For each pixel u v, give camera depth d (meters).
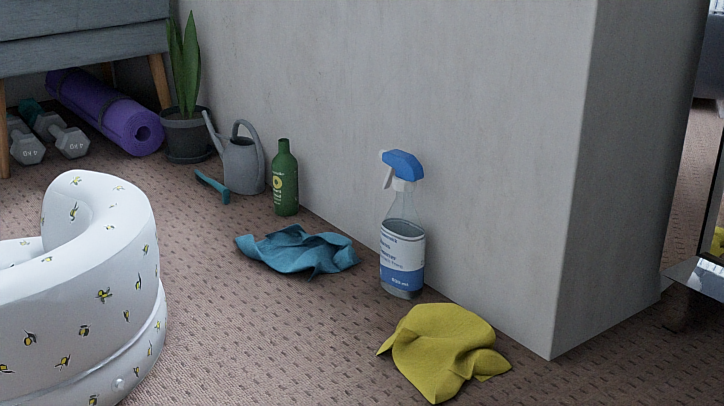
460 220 1.316
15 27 1.742
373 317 1.340
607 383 1.180
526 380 1.186
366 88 1.436
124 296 1.085
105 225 1.096
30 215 1.688
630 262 1.279
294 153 1.714
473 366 1.184
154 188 1.824
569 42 1.038
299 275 1.467
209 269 1.484
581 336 1.266
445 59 1.243
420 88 1.312
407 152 1.386
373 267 1.497
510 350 1.256
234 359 1.228
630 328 1.314
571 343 1.254
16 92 2.369
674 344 1.273
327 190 1.641
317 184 1.668
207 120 1.884
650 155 1.199
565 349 1.249
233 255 1.535
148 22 1.947
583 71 1.032
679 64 1.158
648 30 1.078
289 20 1.590
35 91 2.403
